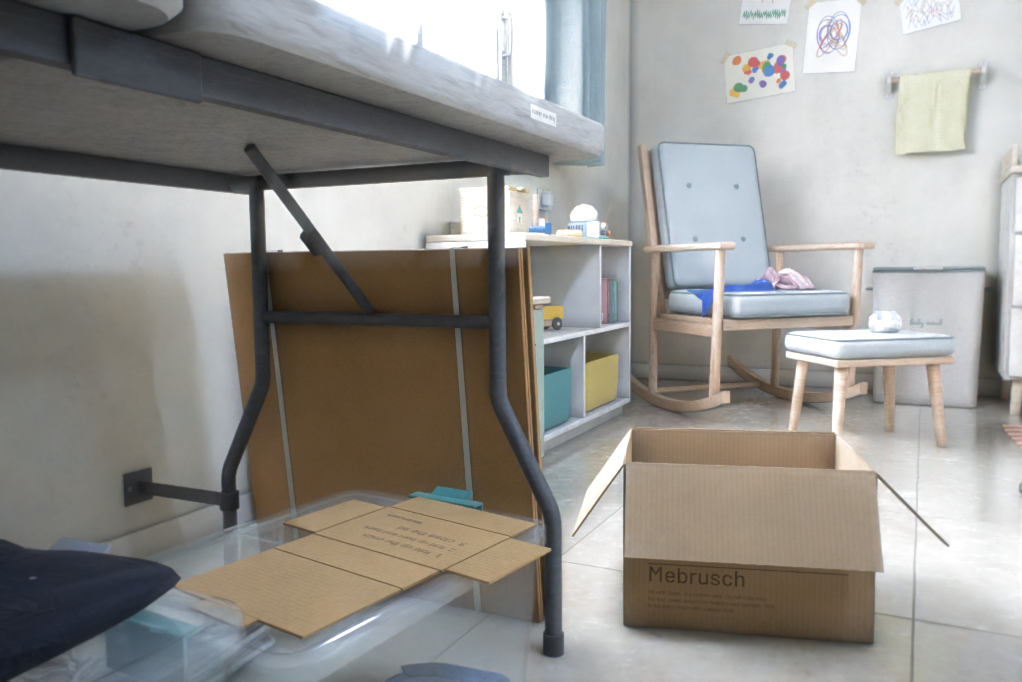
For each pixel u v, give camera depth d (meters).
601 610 1.332
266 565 0.819
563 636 1.180
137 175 1.212
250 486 1.801
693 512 1.208
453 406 1.276
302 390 1.404
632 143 4.022
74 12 0.513
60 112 0.835
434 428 1.300
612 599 1.375
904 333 2.524
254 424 1.409
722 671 1.131
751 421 2.924
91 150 1.099
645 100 3.977
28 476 1.356
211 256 1.684
